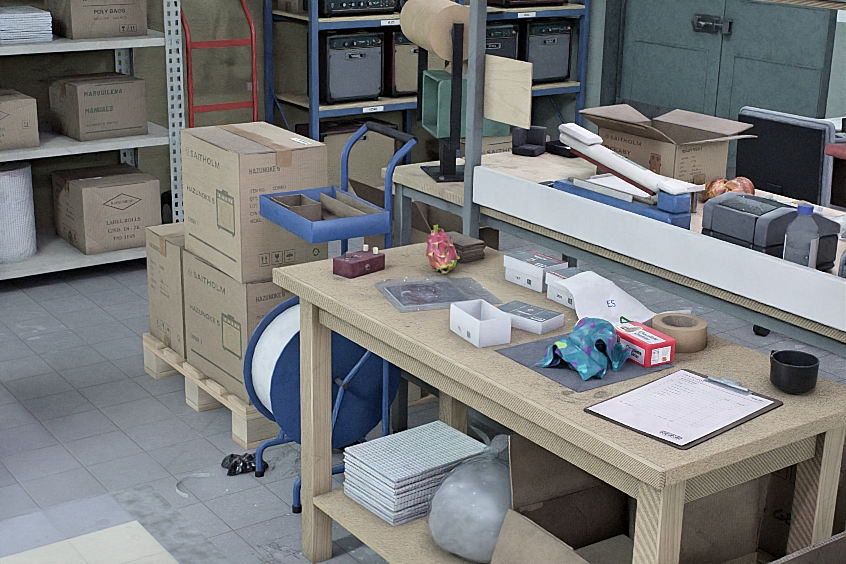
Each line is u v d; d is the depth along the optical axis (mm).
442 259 3123
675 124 3887
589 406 2359
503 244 6317
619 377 2503
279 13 6297
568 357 2485
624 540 2885
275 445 4047
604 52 6940
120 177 5706
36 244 5610
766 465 2383
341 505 3247
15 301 5340
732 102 6393
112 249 5647
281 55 6500
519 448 2743
